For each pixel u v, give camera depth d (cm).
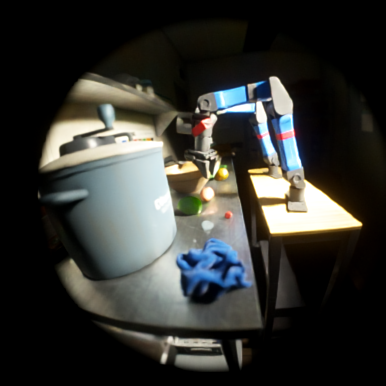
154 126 157.0
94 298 27.6
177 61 254.8
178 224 52.8
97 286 30.7
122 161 27.8
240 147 365.8
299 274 123.6
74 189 24.2
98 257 29.7
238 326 21.6
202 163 57.3
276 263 51.8
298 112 312.2
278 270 52.9
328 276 115.6
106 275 31.8
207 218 54.1
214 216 54.8
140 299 27.6
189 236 45.6
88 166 24.0
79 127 69.6
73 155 25.1
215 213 56.8
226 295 27.0
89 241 28.0
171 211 44.4
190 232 47.5
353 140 156.6
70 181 23.5
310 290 108.3
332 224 46.3
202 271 25.8
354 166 161.2
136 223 32.2
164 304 26.4
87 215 26.3
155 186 35.7
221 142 366.6
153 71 158.4
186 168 95.3
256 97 48.6
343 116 259.6
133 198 30.8
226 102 49.3
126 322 23.4
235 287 28.3
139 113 129.1
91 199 25.9
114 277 32.4
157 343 19.8
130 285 30.9
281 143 54.5
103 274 31.6
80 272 34.8
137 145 30.6
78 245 28.1
